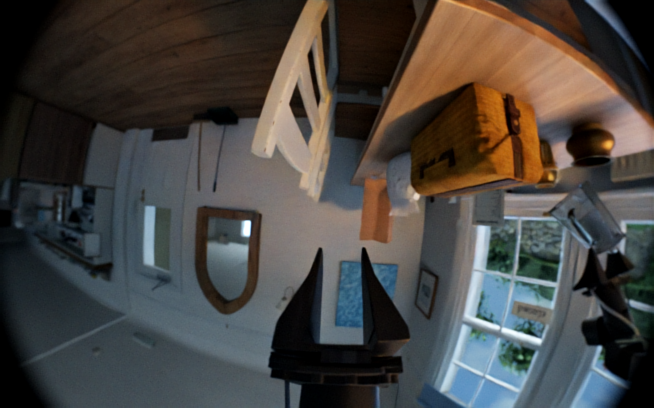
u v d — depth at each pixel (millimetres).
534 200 751
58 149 1057
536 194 706
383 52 462
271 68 1064
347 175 1762
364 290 140
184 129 1856
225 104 1508
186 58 870
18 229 1977
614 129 151
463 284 1069
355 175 997
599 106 134
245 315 1758
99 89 916
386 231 970
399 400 1293
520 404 574
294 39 249
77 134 1254
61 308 1224
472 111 221
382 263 1724
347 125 1007
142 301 1818
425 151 380
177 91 1213
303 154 477
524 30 106
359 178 1063
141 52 716
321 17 270
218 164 1737
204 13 582
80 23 354
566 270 577
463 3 109
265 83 1231
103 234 1740
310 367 84
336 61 550
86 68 655
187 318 1784
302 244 1758
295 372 92
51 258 1970
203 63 946
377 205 1021
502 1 130
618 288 152
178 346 1625
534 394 513
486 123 207
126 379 927
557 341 520
